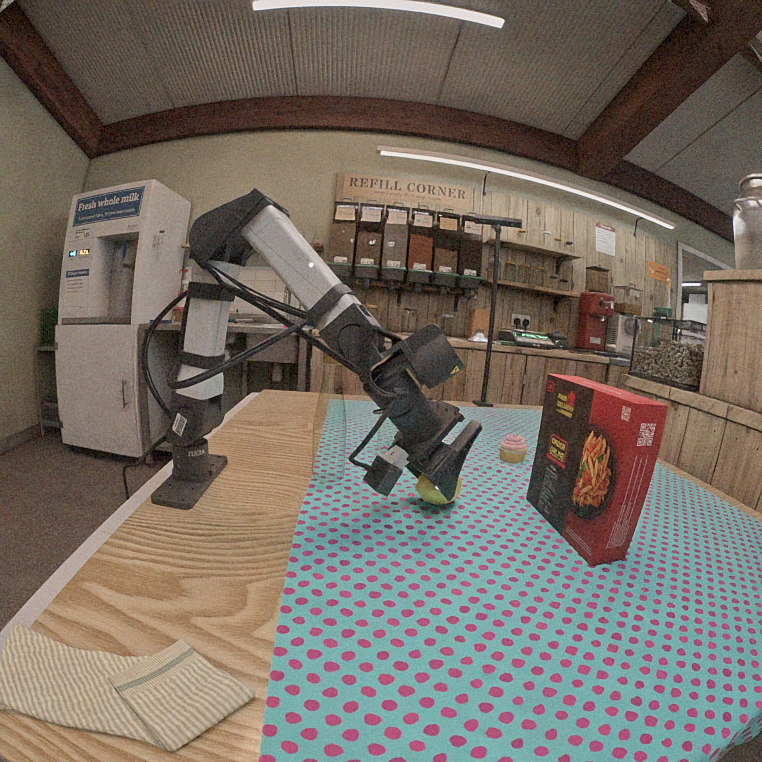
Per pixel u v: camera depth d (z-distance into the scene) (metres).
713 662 0.193
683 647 0.230
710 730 0.120
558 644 0.277
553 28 1.368
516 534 0.494
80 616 0.217
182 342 0.508
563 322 2.762
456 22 1.482
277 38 1.605
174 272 2.329
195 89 1.958
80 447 2.026
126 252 2.025
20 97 1.015
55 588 0.236
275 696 0.209
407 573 0.400
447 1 1.315
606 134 2.037
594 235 2.658
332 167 2.434
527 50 1.619
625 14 1.053
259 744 0.160
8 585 0.715
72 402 1.895
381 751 0.170
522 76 1.878
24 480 1.440
